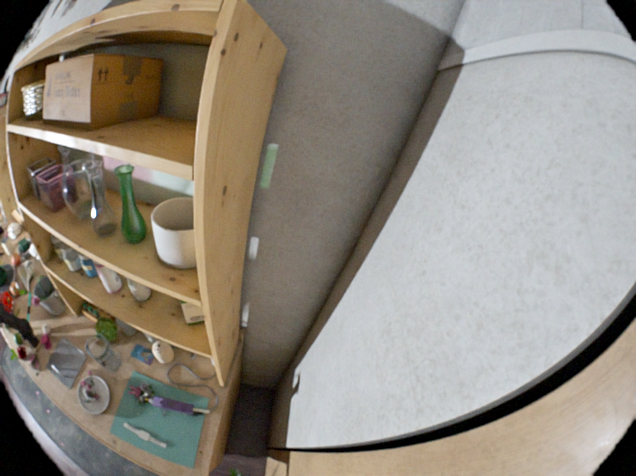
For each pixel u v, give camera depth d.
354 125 0.417
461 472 0.099
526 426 0.079
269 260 0.628
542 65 0.114
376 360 0.299
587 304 0.070
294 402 0.706
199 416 0.552
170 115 0.378
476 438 0.112
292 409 0.700
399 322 0.280
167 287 0.340
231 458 0.879
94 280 0.475
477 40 0.216
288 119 0.412
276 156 0.456
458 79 0.270
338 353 0.460
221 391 0.672
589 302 0.069
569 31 0.063
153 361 0.636
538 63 0.119
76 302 0.555
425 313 0.234
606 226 0.066
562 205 0.104
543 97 0.121
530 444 0.065
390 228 0.404
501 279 0.149
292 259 0.623
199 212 0.244
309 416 0.490
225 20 0.130
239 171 0.330
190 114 0.382
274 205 0.525
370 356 0.321
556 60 0.095
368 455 0.229
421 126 0.377
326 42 0.325
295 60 0.345
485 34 0.195
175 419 0.500
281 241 0.587
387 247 0.393
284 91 0.379
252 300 0.742
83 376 0.400
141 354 0.630
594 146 0.075
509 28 0.151
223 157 0.249
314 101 0.391
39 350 0.298
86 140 0.177
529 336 0.106
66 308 0.540
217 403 0.623
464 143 0.240
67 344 0.435
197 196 0.232
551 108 0.113
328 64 0.350
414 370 0.212
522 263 0.132
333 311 0.606
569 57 0.079
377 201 0.514
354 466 0.241
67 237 0.286
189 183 0.474
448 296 0.207
